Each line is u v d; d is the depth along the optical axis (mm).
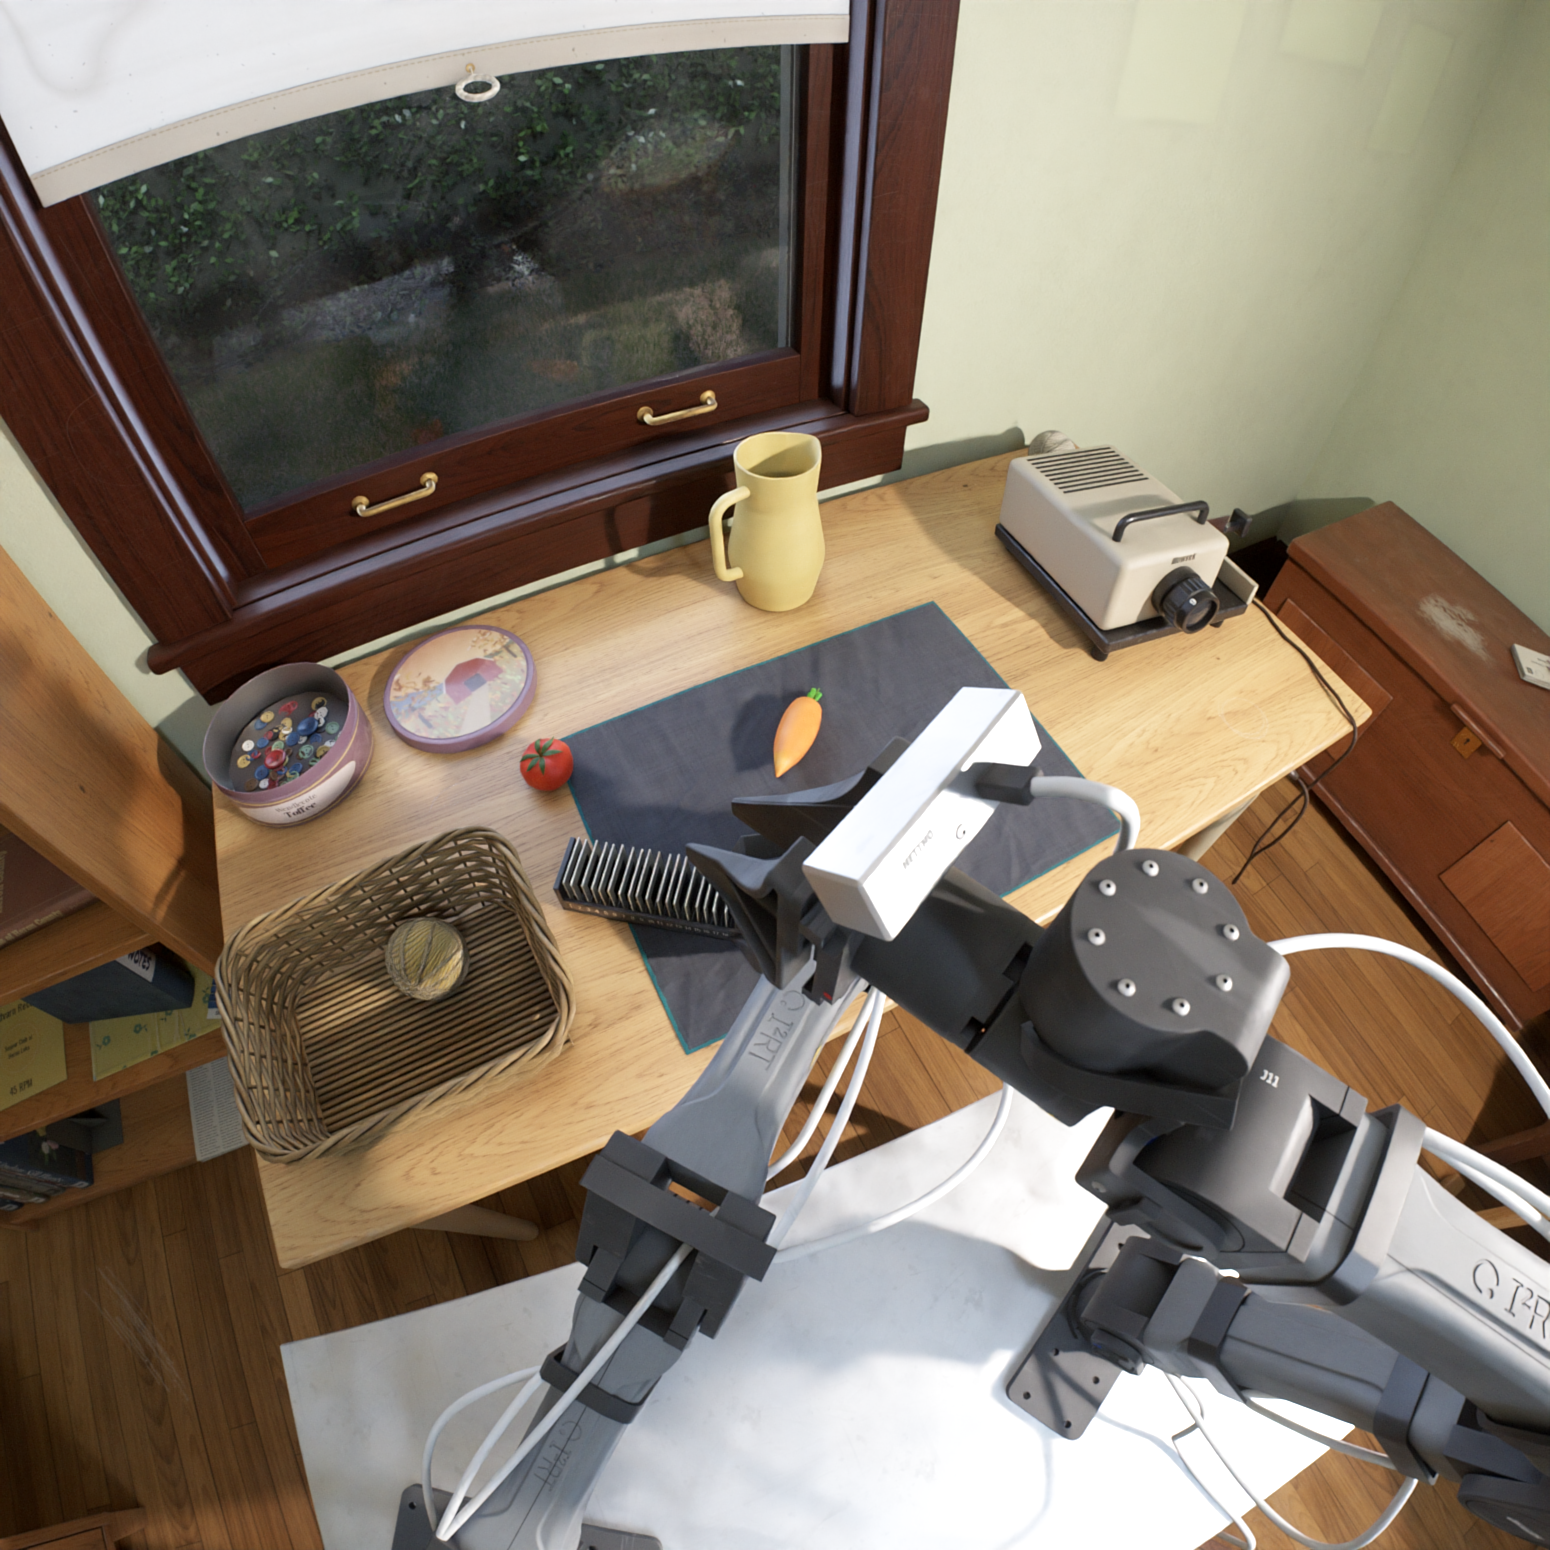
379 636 966
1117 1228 560
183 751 947
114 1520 785
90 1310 1037
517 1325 526
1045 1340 512
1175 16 761
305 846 803
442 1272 1156
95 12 390
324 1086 648
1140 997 196
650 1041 691
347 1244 573
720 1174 359
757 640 982
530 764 819
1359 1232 203
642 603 1021
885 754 296
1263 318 1299
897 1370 511
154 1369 997
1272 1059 244
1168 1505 435
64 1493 841
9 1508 804
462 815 830
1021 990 249
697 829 822
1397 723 1411
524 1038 683
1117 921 209
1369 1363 285
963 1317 533
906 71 703
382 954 726
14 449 584
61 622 707
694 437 1028
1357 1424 287
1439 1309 189
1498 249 1176
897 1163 608
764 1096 390
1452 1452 221
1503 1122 1241
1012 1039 263
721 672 950
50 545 668
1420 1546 814
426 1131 634
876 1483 461
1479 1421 197
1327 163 1049
